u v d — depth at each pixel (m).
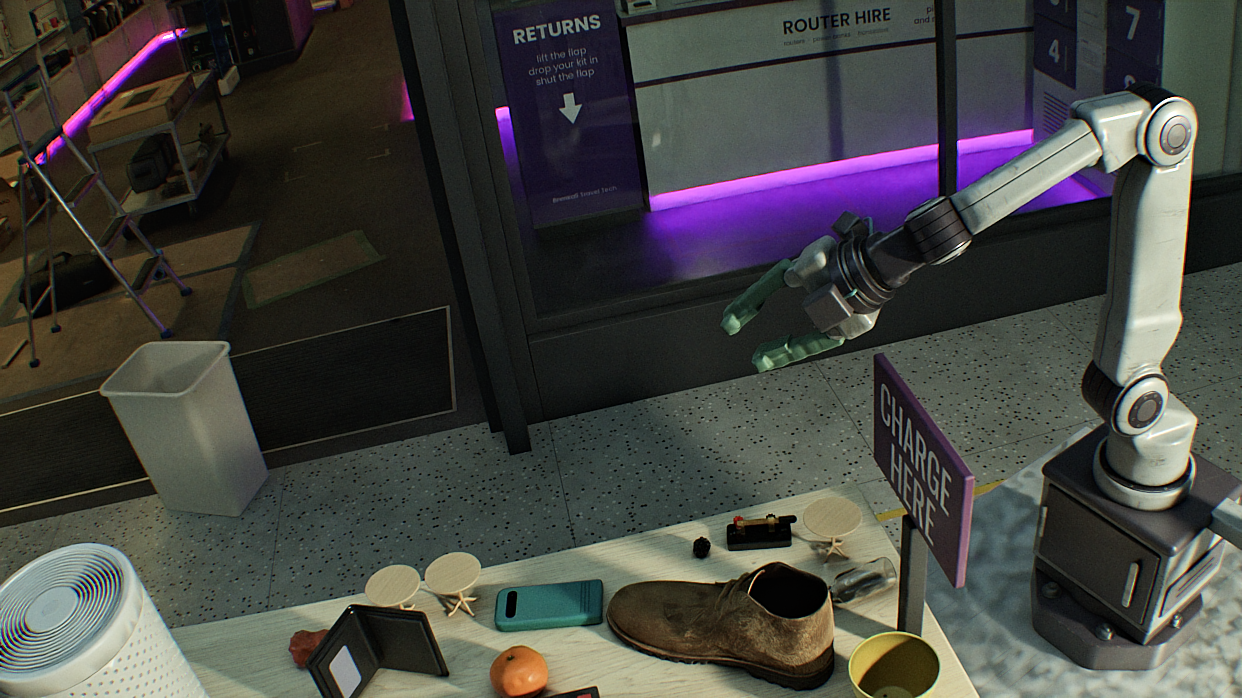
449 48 2.610
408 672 1.206
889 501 2.750
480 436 3.263
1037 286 3.406
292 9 8.354
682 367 3.282
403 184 5.281
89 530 3.077
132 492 3.235
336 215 5.060
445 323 3.924
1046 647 1.160
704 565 1.306
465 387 3.520
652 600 1.192
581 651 1.207
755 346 3.296
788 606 1.155
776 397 3.232
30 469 3.440
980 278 3.338
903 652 1.080
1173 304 0.924
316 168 5.752
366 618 1.162
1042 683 1.116
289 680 1.210
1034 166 0.810
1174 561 1.000
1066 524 1.121
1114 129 0.809
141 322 4.365
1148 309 0.919
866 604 1.208
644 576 1.303
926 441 0.945
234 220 5.261
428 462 3.180
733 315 0.970
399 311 4.064
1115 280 0.925
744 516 1.374
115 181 6.374
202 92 8.115
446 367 3.647
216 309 4.346
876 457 1.113
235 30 8.167
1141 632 1.070
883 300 0.885
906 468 1.017
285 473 3.223
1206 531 1.024
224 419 2.962
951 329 3.426
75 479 3.342
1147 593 1.031
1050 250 3.338
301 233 4.933
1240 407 2.836
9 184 5.718
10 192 5.778
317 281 4.419
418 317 3.994
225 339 4.084
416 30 2.434
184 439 2.880
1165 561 0.996
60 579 0.920
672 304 3.204
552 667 1.190
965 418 3.007
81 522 3.120
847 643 1.161
